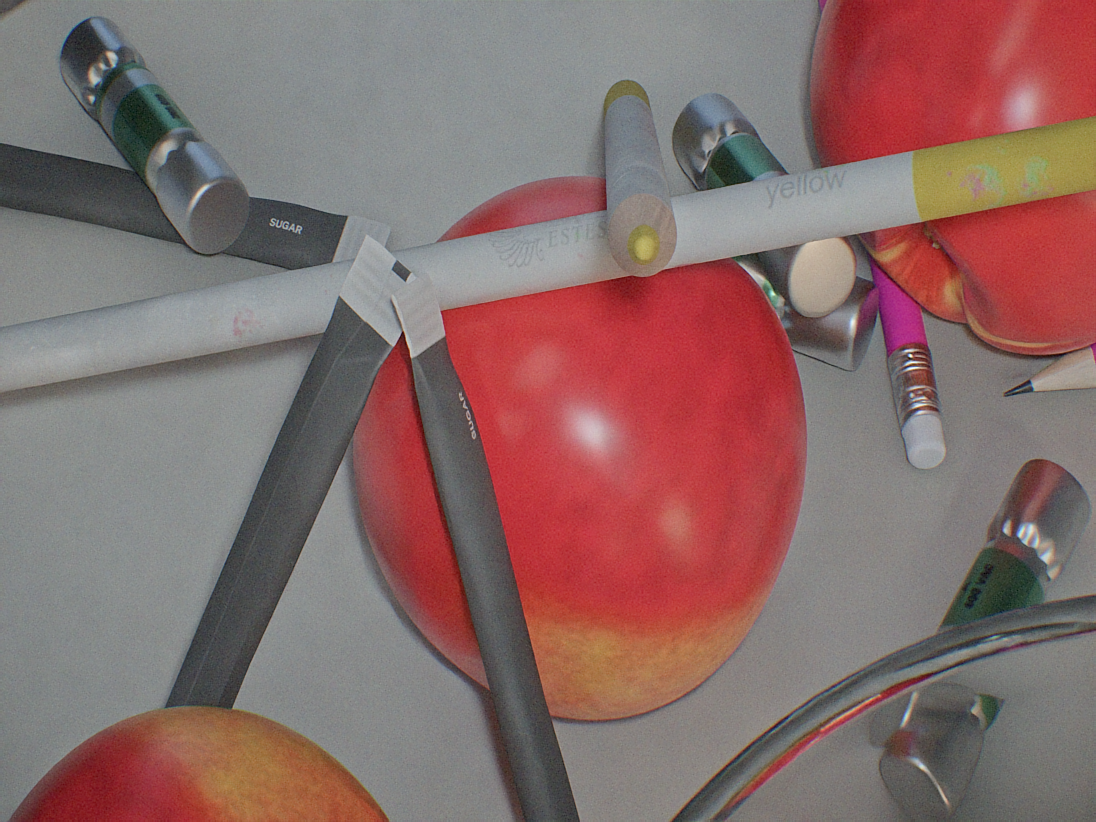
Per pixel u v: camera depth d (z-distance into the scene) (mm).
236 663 442
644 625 434
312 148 545
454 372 426
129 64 541
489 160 538
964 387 501
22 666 493
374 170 540
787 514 447
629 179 370
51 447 516
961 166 408
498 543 425
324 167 542
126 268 535
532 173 536
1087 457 491
